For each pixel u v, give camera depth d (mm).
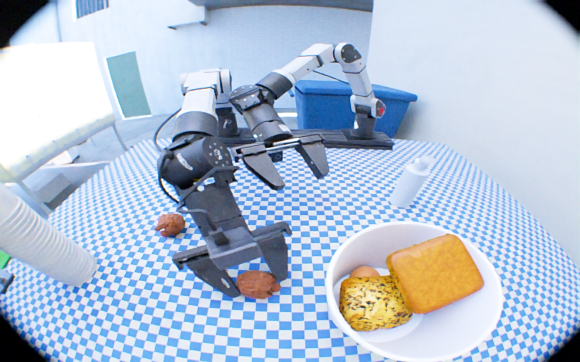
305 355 172
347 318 185
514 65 509
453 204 434
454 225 372
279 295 254
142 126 3544
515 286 222
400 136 1638
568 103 348
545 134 479
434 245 183
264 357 168
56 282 201
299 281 276
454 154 701
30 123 660
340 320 123
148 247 310
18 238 128
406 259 181
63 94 850
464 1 542
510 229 347
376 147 681
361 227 376
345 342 188
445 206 428
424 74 1157
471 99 830
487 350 137
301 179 516
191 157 199
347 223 385
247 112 330
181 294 240
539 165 525
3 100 433
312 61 356
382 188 489
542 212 508
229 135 664
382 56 1667
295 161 598
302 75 367
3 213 112
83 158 2316
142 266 273
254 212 407
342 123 1307
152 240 325
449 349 95
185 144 209
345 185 497
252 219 390
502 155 709
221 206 216
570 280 191
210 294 247
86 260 235
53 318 142
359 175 539
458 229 361
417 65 1200
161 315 204
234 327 204
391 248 248
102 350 129
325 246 336
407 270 173
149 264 279
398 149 705
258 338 193
